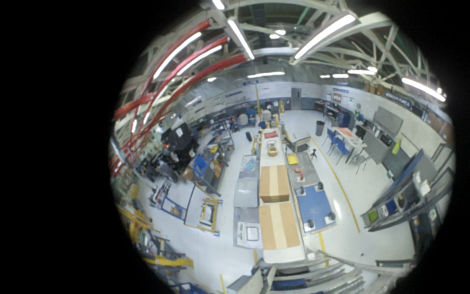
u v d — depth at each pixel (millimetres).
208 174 1588
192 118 5355
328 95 5212
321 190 978
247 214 829
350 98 3319
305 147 2452
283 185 493
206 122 5610
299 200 919
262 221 341
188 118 5142
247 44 809
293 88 5826
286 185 493
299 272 397
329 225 647
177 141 1459
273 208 393
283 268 483
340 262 296
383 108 1458
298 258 247
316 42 631
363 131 2704
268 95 6016
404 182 447
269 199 489
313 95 6302
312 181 1141
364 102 2496
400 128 1010
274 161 817
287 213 372
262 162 814
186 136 1892
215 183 1870
